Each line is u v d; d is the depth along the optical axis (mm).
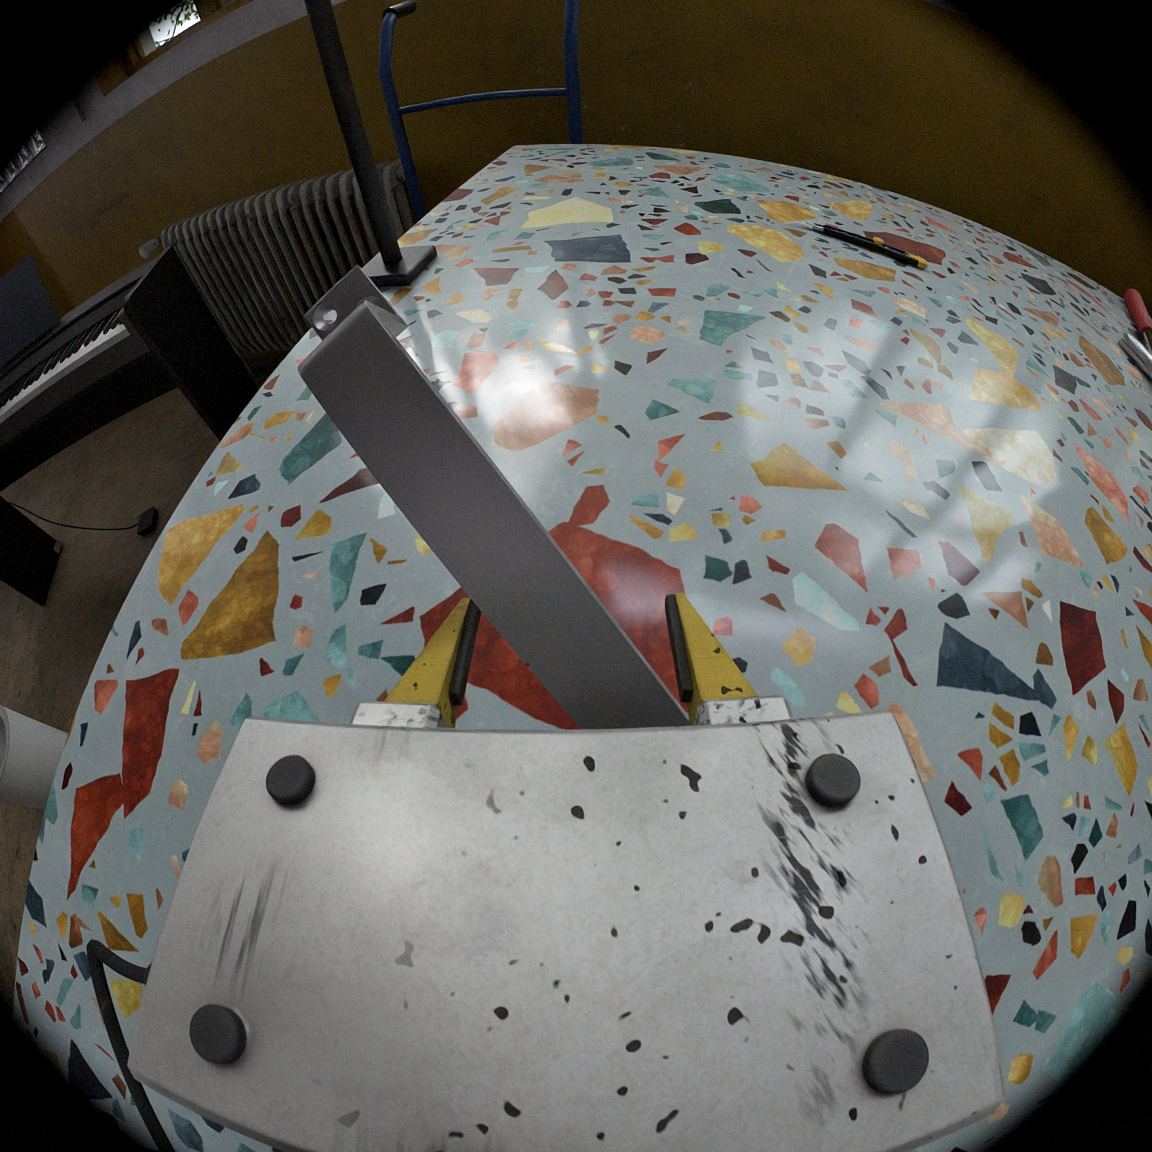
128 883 161
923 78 499
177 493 1469
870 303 327
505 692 202
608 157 523
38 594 1271
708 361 290
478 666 207
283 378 319
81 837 170
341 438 280
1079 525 219
